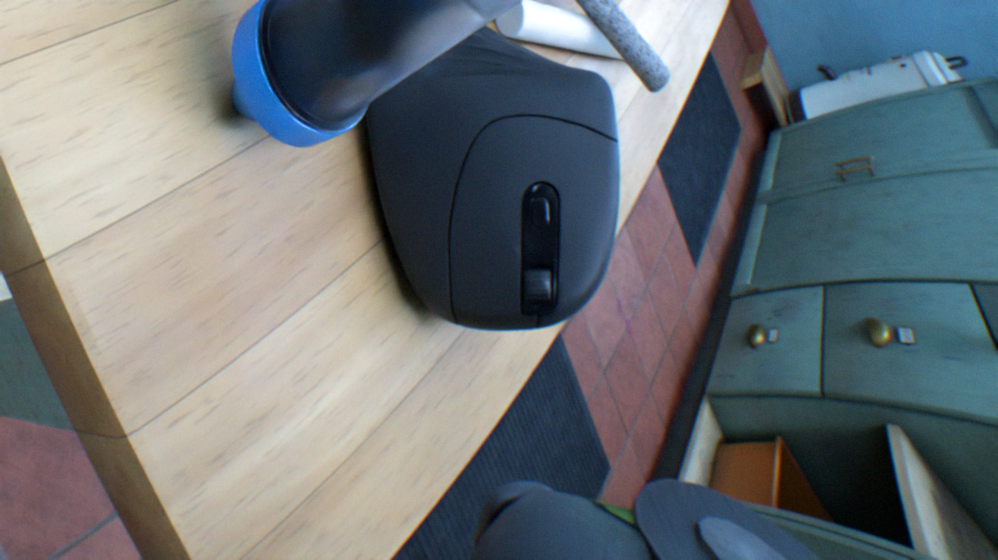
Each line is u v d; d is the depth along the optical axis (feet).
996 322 4.471
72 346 0.500
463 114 0.639
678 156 7.271
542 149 0.587
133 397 0.492
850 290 5.247
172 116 0.606
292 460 0.532
